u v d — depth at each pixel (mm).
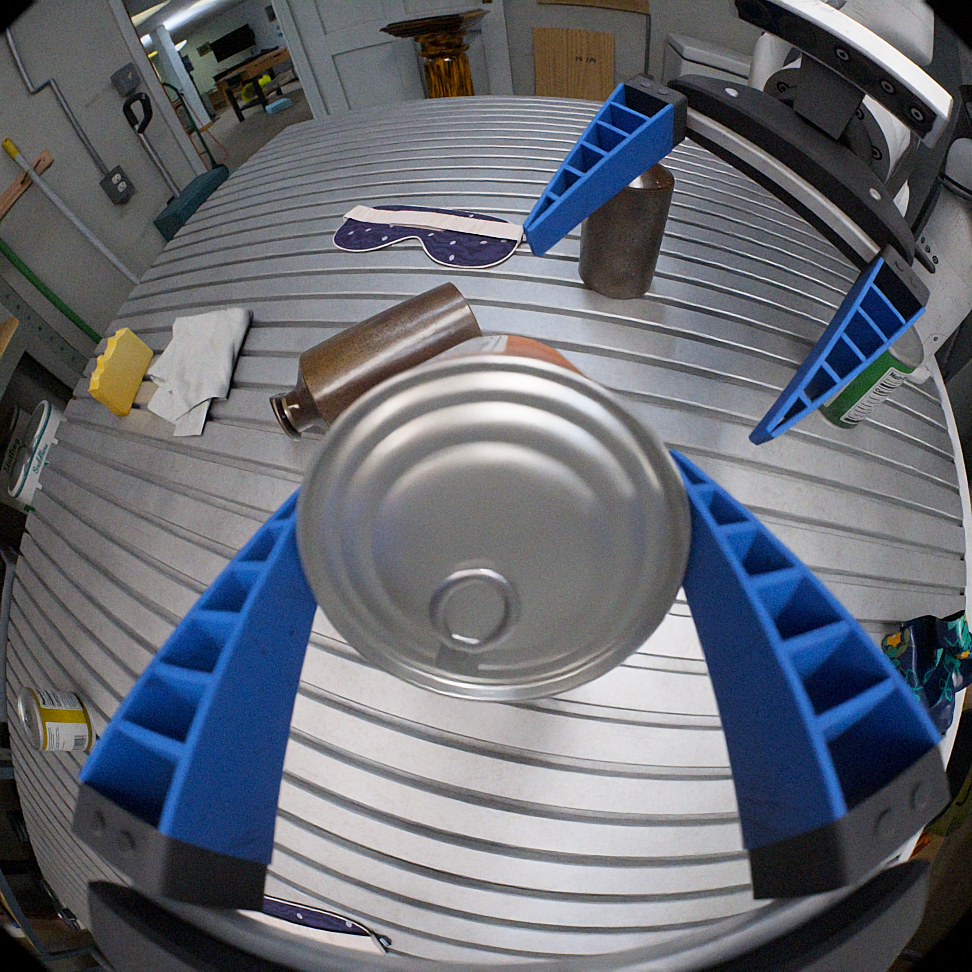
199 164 948
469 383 76
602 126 117
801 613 60
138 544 308
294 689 78
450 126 520
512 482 83
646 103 114
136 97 447
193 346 362
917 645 176
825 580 234
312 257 412
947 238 137
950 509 222
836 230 101
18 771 199
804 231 368
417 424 80
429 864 197
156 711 54
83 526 326
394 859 207
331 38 1024
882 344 86
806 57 50
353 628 100
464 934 168
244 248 450
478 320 344
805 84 63
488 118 522
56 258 585
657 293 338
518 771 220
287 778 230
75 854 159
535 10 936
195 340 363
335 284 386
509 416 78
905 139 71
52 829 168
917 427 259
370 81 1312
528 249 373
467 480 83
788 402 100
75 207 566
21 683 265
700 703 221
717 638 69
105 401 339
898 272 78
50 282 598
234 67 4394
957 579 197
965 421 648
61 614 291
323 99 1418
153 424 357
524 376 76
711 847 175
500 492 84
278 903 176
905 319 88
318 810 217
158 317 431
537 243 135
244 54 4130
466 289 360
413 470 84
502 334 175
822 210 99
